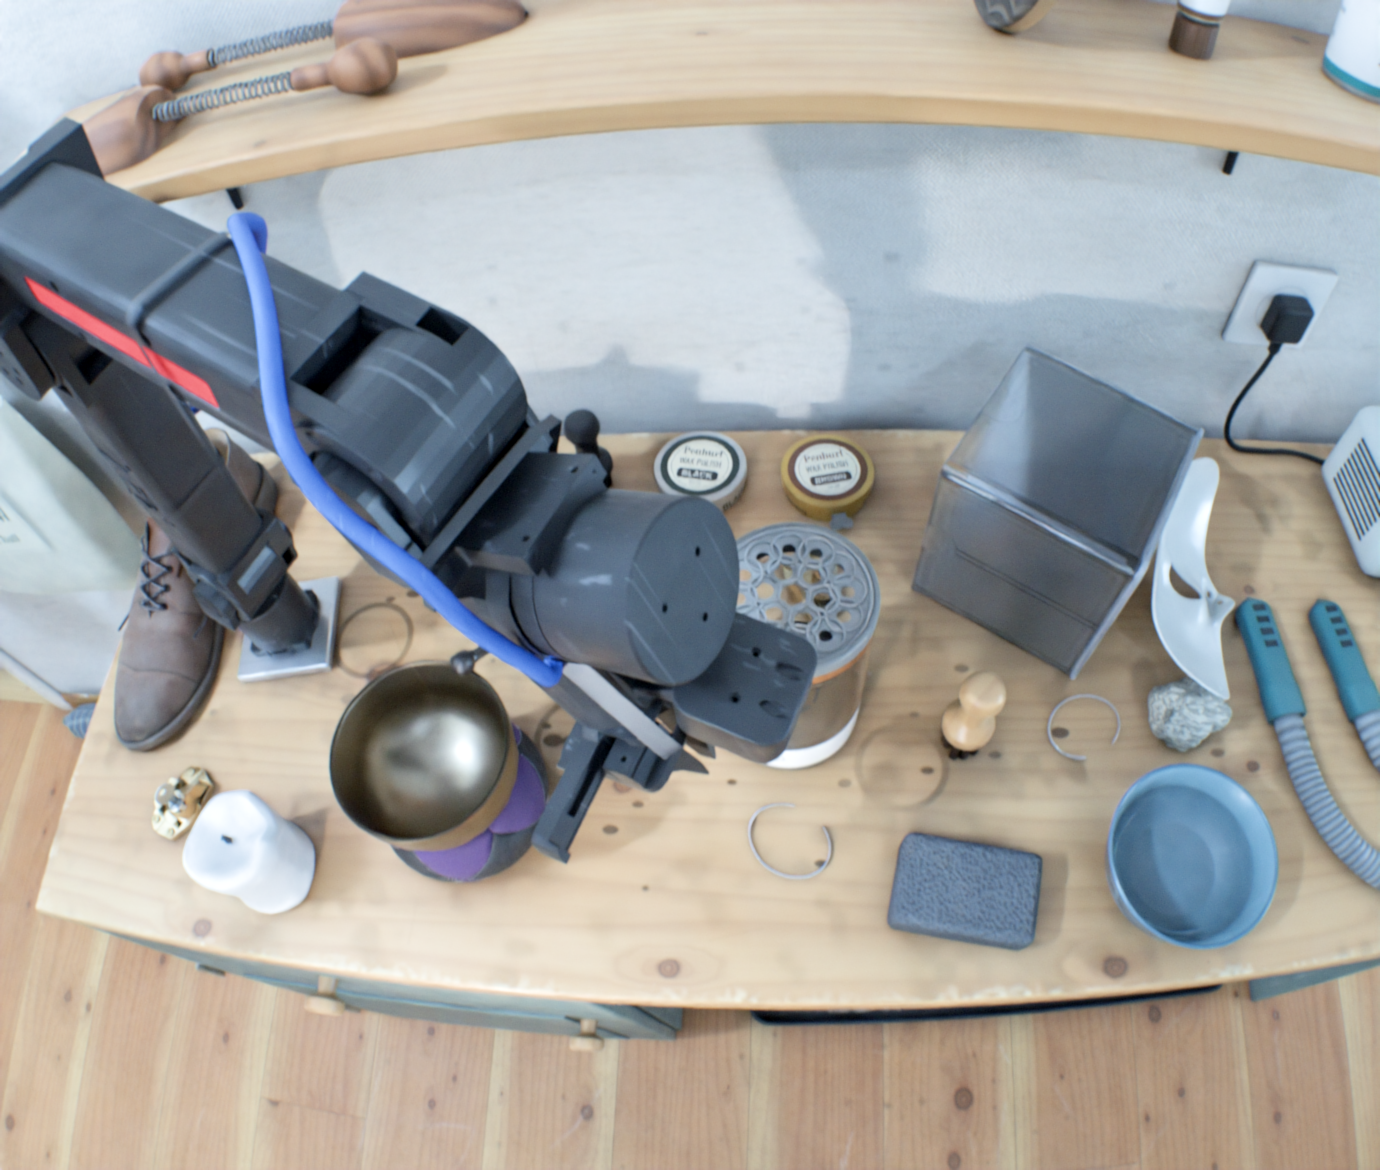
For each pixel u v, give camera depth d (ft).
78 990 3.939
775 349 2.294
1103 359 2.225
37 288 0.901
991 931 1.591
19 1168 3.340
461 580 0.997
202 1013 3.882
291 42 1.386
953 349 2.249
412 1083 3.685
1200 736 1.758
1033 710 1.946
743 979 1.682
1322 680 1.900
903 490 2.321
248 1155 3.477
